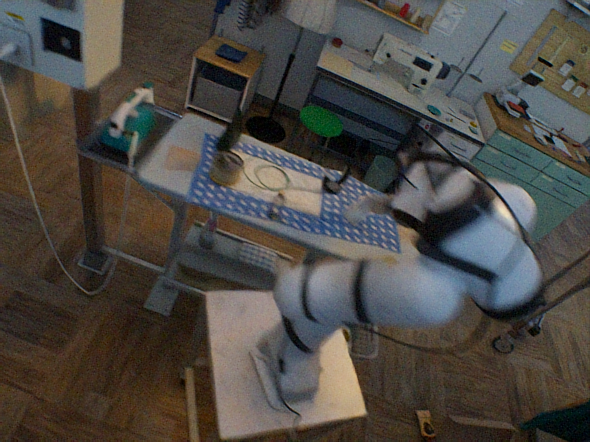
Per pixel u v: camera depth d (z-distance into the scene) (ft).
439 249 1.610
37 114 3.938
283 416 2.916
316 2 6.927
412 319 1.682
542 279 1.592
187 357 4.332
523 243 1.515
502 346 7.225
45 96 3.887
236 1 8.329
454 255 1.581
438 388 6.356
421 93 8.009
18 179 6.080
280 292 2.290
